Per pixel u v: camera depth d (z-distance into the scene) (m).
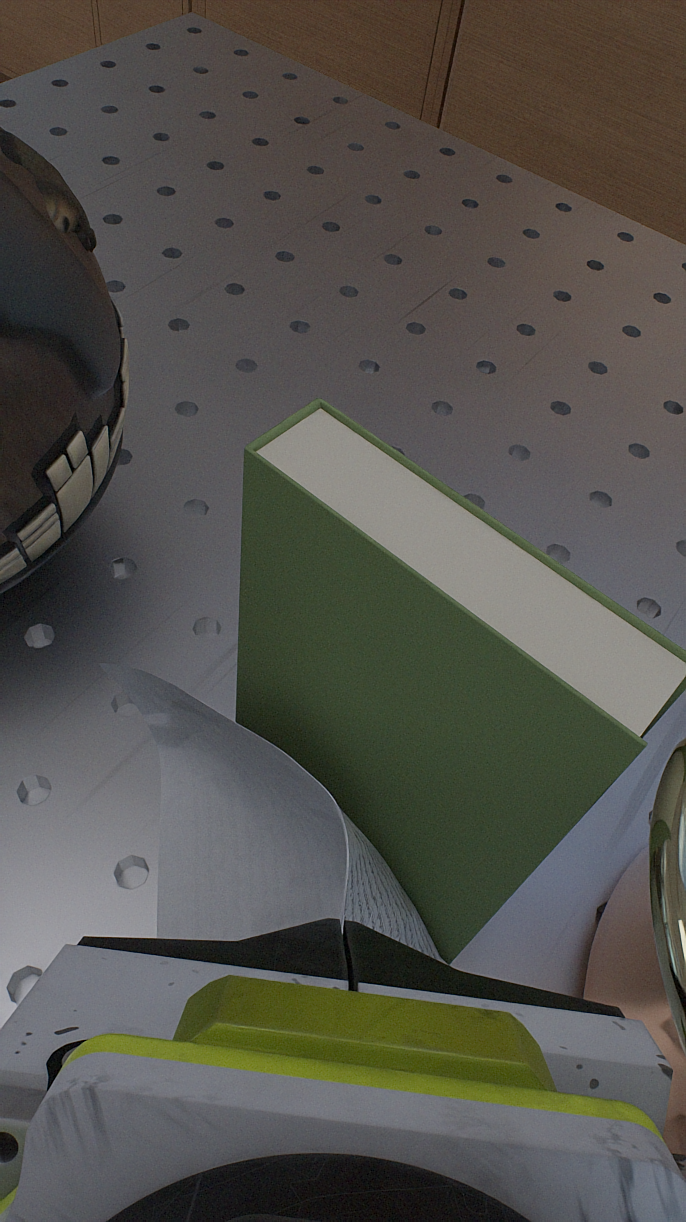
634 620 0.188
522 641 0.183
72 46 2.075
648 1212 0.068
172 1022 0.097
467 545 0.197
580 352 0.537
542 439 0.487
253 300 0.528
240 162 0.619
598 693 0.178
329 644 0.232
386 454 0.211
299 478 0.203
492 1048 0.078
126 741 0.351
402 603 0.197
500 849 0.235
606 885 0.340
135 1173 0.069
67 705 0.357
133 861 0.331
